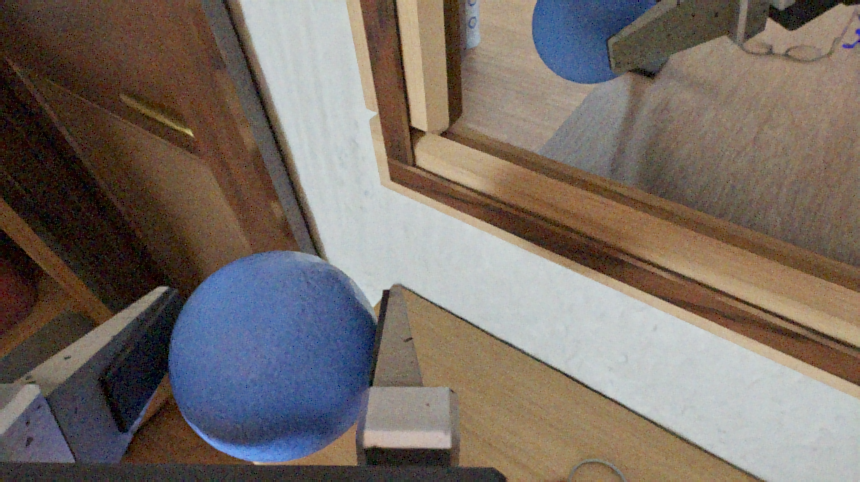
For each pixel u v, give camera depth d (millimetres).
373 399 81
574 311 223
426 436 75
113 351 106
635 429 241
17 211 1153
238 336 105
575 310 222
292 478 66
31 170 987
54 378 93
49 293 1022
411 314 292
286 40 216
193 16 213
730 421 210
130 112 625
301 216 315
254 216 338
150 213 941
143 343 113
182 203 781
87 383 98
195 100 275
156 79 518
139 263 1249
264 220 332
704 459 230
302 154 273
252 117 255
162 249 1088
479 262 242
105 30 512
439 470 67
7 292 940
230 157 298
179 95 283
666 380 217
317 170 275
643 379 227
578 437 241
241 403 104
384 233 277
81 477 66
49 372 94
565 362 256
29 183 993
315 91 228
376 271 315
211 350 106
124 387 106
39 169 998
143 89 555
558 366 262
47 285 1036
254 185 291
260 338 105
